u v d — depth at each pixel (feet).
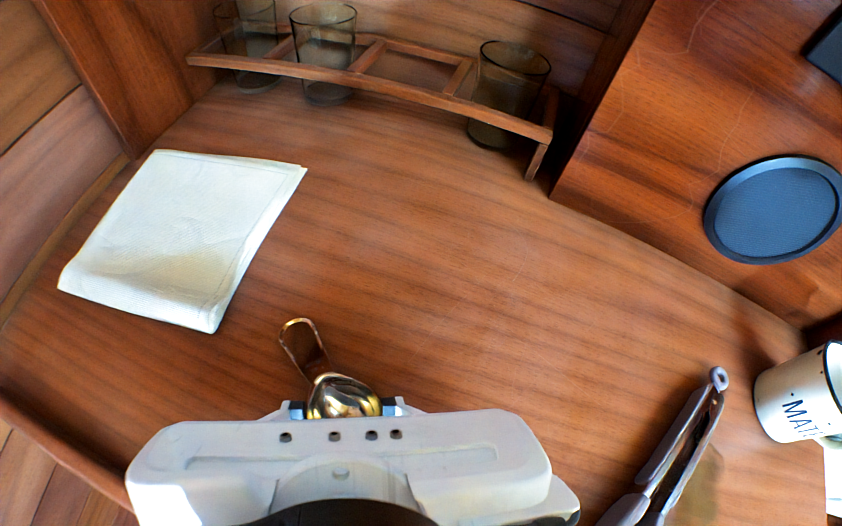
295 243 0.989
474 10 0.985
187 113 1.183
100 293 0.841
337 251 0.992
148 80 0.945
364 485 0.443
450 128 1.253
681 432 0.820
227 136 1.140
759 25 0.471
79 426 0.732
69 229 0.945
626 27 0.689
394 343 0.910
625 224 1.119
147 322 0.856
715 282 1.142
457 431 0.596
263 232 0.990
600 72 0.858
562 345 0.960
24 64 0.588
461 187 1.134
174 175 1.033
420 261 1.007
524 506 0.470
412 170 1.141
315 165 1.111
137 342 0.833
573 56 1.018
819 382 0.728
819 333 1.058
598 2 0.828
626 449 0.870
